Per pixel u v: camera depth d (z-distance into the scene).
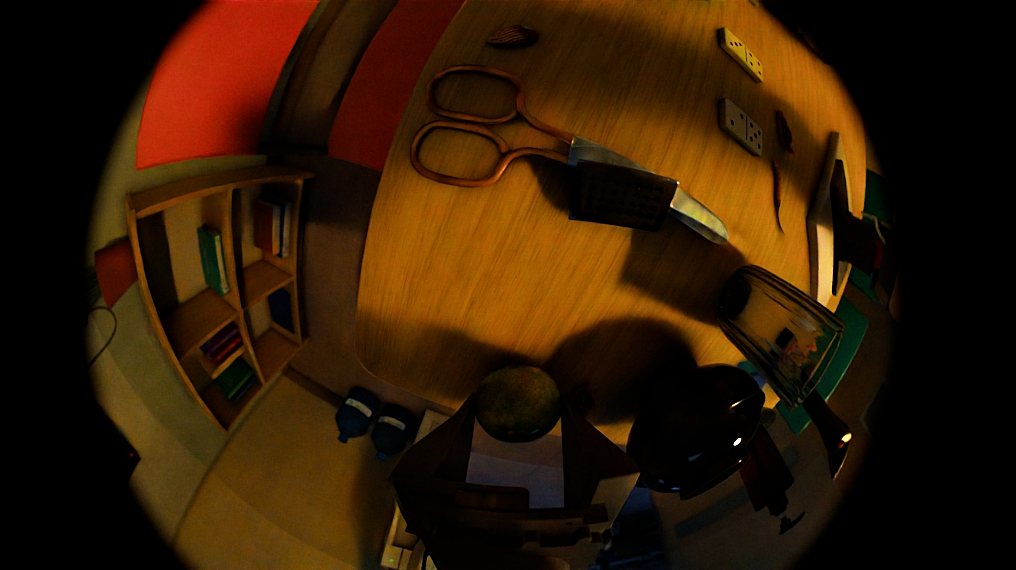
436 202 0.116
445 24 0.227
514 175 0.107
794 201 0.074
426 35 0.239
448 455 0.094
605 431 0.197
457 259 0.129
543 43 0.072
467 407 0.134
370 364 0.173
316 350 1.220
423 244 0.126
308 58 0.453
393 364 0.170
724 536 0.494
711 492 0.931
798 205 0.073
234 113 0.109
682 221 0.100
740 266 0.112
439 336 0.153
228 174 0.398
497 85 0.086
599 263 0.124
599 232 0.116
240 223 0.616
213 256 0.404
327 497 0.790
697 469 0.078
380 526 0.797
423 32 0.235
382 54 0.254
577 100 0.086
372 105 0.308
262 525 0.392
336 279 0.979
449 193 0.113
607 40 0.065
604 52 0.069
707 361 0.152
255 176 0.470
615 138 0.093
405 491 0.075
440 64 0.081
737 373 0.090
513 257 0.126
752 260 0.108
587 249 0.121
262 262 0.821
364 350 0.166
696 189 0.096
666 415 0.106
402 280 0.137
